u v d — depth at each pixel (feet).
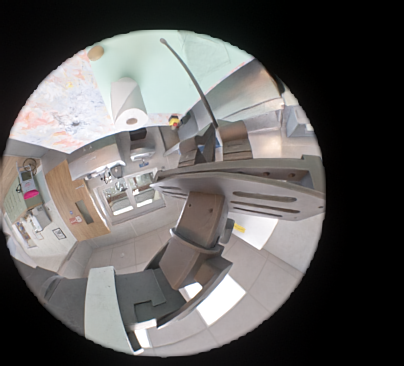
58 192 2.472
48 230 2.568
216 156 3.528
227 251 2.667
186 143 0.208
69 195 2.836
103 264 3.259
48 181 2.009
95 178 3.845
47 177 1.928
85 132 0.991
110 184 4.651
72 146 1.096
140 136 3.674
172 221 6.438
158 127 4.199
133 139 3.768
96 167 2.369
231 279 1.426
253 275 1.024
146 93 0.701
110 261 3.528
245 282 1.010
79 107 0.418
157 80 0.480
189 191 0.194
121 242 5.212
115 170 3.337
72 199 2.953
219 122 0.182
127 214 5.284
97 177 3.881
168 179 0.180
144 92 0.671
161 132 4.280
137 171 4.659
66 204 2.816
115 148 2.460
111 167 3.271
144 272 0.172
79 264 2.466
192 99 0.924
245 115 0.617
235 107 0.654
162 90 0.686
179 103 1.056
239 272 1.507
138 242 5.031
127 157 4.254
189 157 0.207
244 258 1.889
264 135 0.968
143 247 4.533
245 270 1.419
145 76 0.386
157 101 0.940
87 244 4.160
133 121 0.799
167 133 4.643
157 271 0.187
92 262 3.273
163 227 6.088
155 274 0.174
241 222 1.395
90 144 2.048
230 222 0.291
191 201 0.176
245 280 1.077
